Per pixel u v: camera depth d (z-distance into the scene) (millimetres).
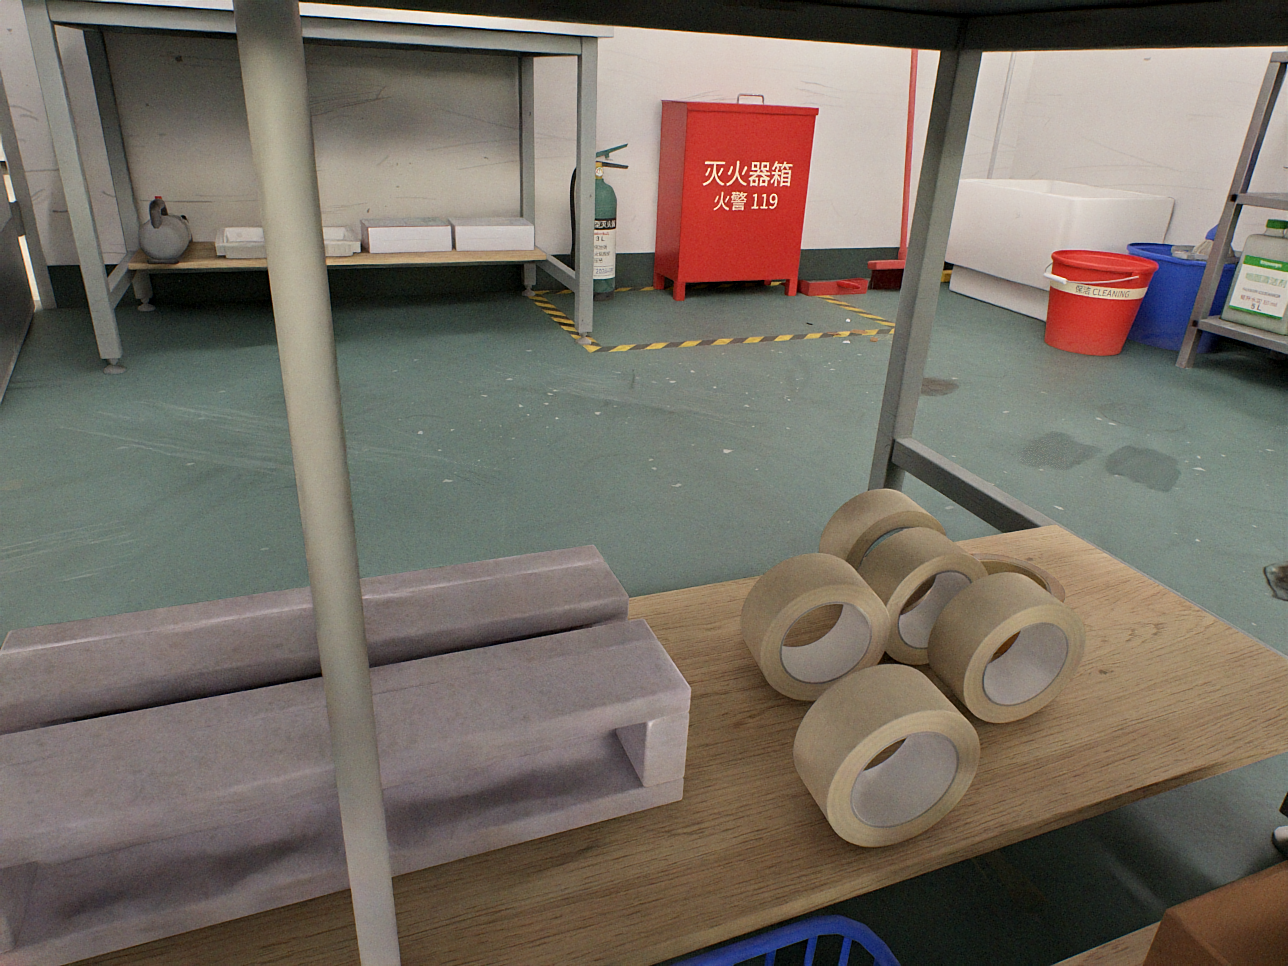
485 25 1934
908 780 610
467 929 519
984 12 1053
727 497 1519
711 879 560
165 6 1745
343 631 297
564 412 1871
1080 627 694
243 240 2487
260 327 2368
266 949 501
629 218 2960
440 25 1918
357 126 2545
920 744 615
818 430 1843
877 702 557
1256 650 829
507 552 1307
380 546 1305
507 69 2632
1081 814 638
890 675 578
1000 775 659
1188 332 2398
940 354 2441
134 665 573
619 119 2815
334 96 2492
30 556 1233
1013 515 1131
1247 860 832
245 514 1378
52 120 1741
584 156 2157
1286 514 1564
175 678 568
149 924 495
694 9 984
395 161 2620
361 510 1410
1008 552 987
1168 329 2591
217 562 1242
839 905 765
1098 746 694
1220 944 446
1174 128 2809
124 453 1570
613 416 1863
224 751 505
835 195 3216
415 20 1880
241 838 546
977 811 624
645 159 2899
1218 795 910
